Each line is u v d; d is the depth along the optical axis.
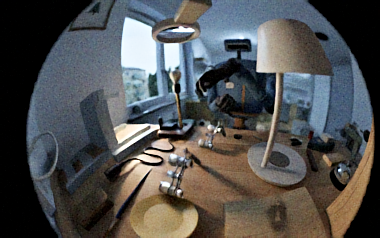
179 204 0.172
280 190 0.172
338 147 0.224
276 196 0.147
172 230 0.114
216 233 0.121
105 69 0.429
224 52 3.224
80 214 0.073
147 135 0.409
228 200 0.178
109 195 0.170
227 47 0.577
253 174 0.230
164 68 1.307
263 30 0.102
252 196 0.177
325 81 1.167
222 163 0.278
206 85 0.402
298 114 3.654
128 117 0.739
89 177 0.203
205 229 0.129
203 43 2.388
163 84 1.368
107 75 0.463
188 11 0.084
